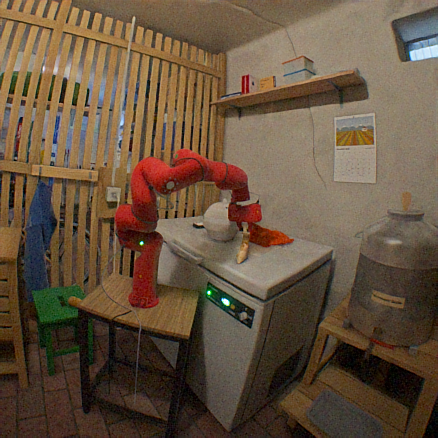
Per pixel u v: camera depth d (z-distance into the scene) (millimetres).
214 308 794
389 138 865
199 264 958
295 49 1456
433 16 728
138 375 837
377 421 297
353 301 611
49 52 1316
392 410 321
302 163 1297
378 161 897
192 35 1833
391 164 836
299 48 1426
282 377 678
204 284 882
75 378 742
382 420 304
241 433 492
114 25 1766
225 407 553
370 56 996
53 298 967
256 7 1363
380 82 939
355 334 510
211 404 610
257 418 554
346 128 1077
